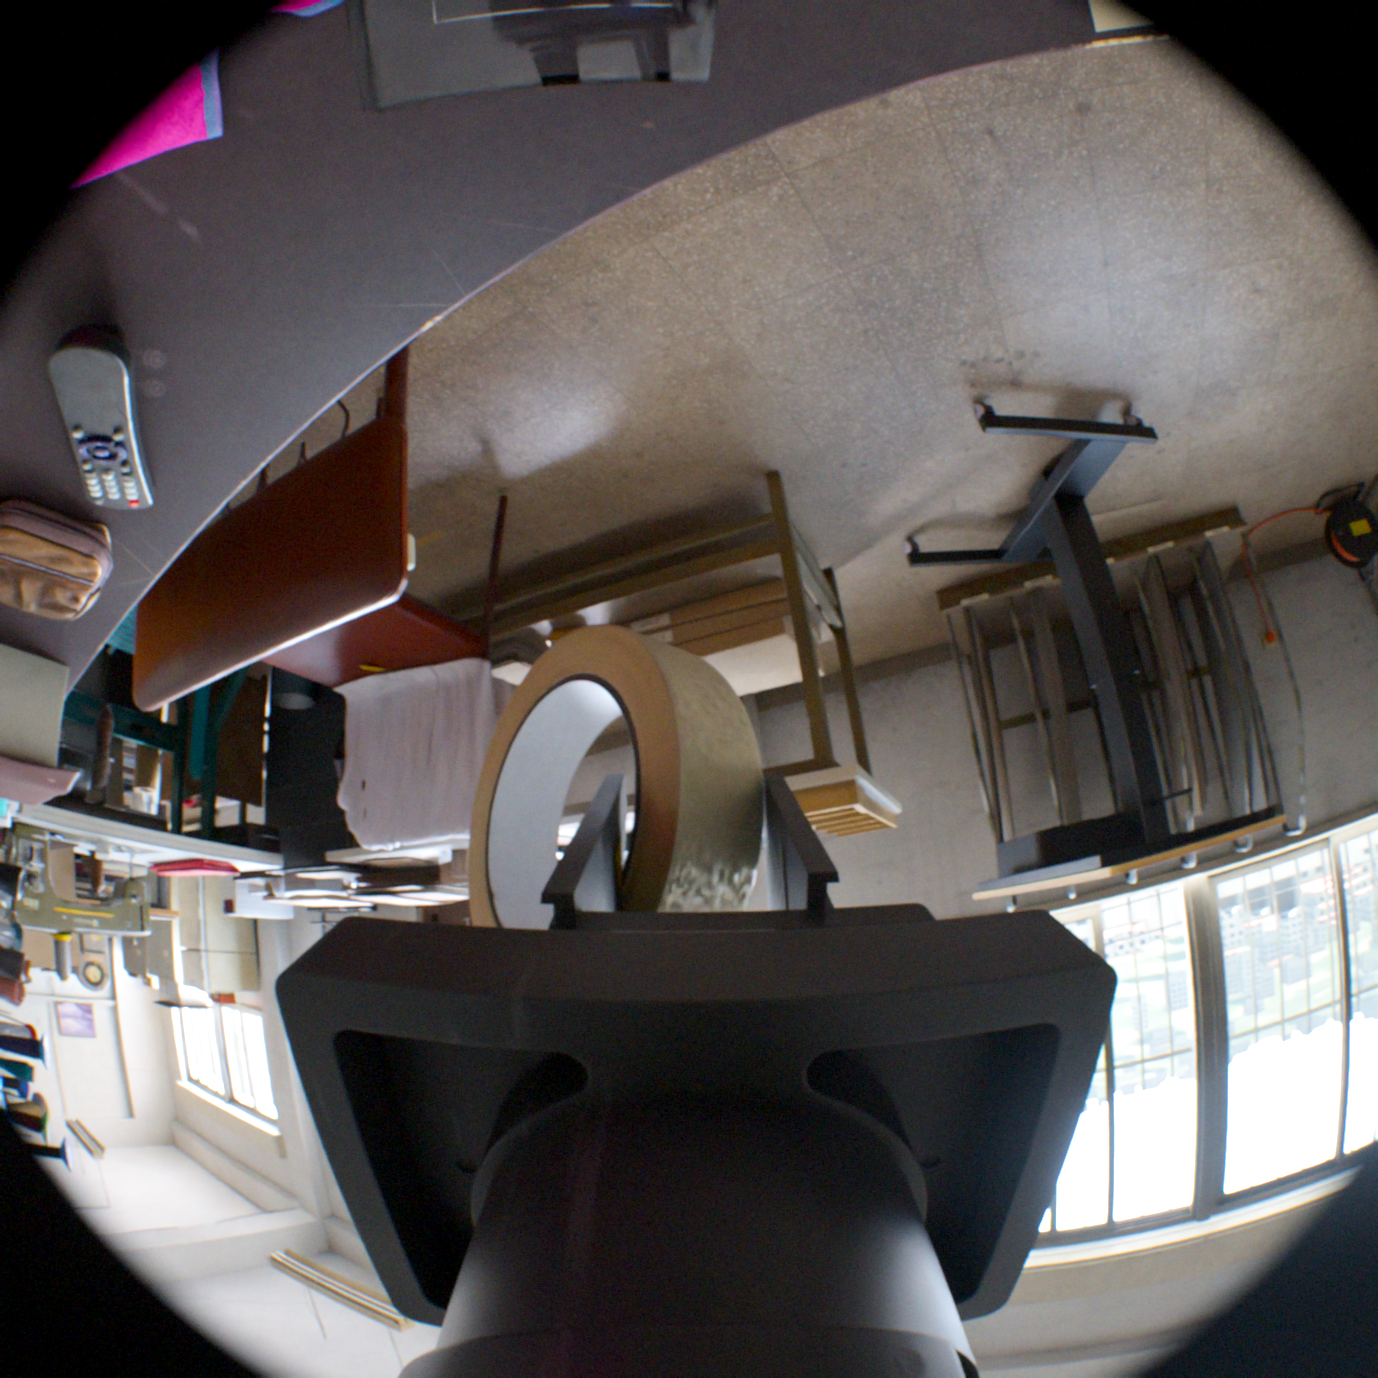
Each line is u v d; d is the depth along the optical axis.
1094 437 1.435
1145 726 1.510
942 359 1.327
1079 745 2.599
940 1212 0.089
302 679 2.062
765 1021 0.070
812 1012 0.070
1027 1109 0.076
